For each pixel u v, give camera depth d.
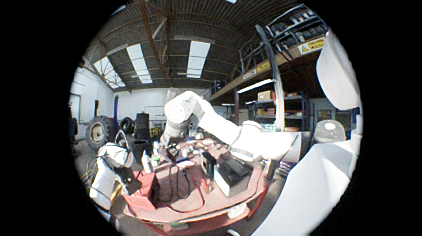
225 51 3.847
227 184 0.426
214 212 0.287
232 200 0.383
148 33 0.949
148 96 5.848
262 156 0.225
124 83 3.975
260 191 0.420
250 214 0.543
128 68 2.972
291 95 1.370
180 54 3.680
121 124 4.157
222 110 8.288
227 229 0.431
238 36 2.812
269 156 0.203
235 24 2.034
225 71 5.574
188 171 0.722
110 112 3.923
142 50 2.419
